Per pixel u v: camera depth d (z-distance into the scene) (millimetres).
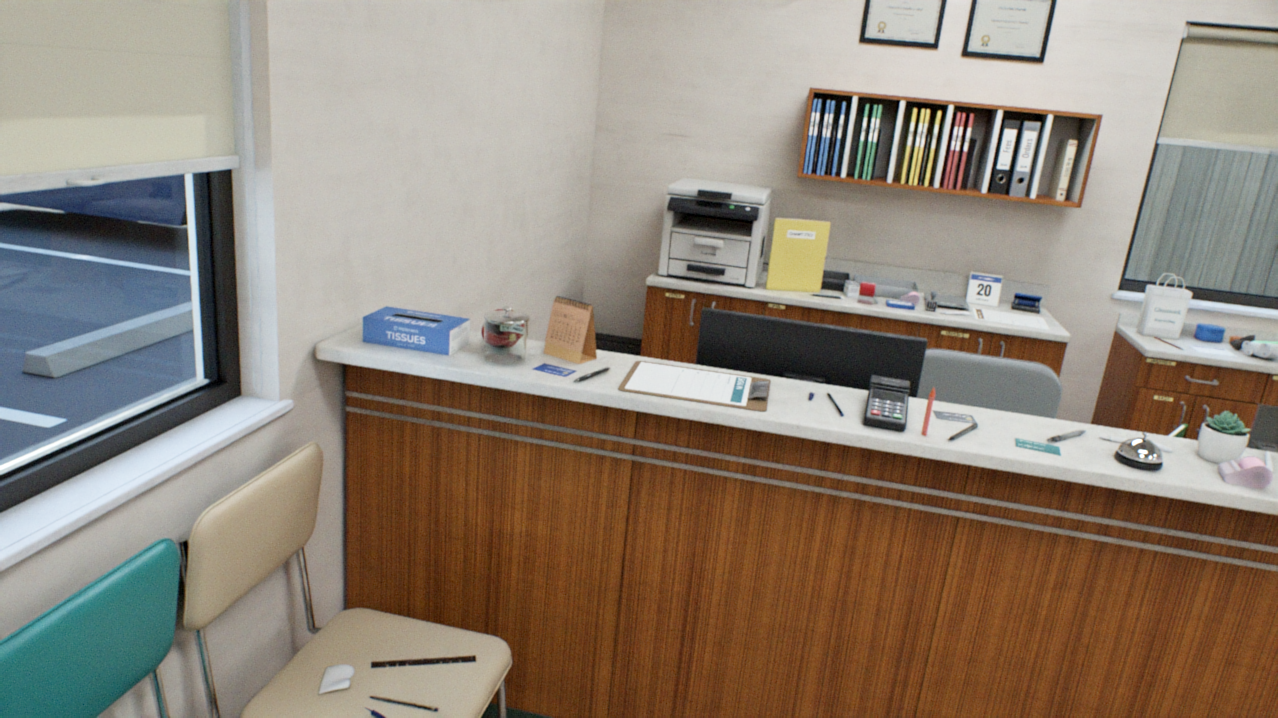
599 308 4387
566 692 2303
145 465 1610
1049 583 1952
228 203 1834
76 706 1393
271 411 1902
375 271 2297
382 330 2074
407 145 2365
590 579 2197
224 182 1812
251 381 1960
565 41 3532
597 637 2238
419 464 2212
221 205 1814
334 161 2032
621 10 3985
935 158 3773
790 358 2201
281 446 1994
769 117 3974
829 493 2001
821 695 2147
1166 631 1925
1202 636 1911
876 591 2044
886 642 2073
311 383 2077
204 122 1689
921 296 3934
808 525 2035
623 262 4298
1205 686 1940
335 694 1795
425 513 2247
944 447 1784
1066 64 3669
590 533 2162
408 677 1864
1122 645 1954
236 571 1749
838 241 4056
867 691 2118
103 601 1392
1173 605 1907
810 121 3827
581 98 3863
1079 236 3835
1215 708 1948
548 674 2300
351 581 2354
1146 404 3581
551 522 2177
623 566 2167
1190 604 1898
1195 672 1936
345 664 1886
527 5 3069
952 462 1925
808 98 3682
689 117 4048
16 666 1246
